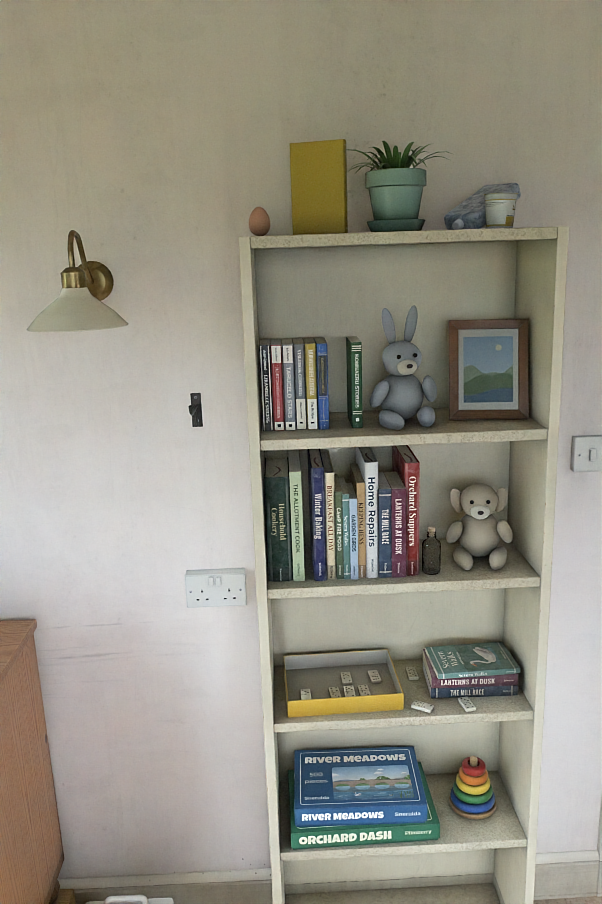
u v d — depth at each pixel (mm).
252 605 1921
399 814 1769
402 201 1478
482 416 1631
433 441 1538
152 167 1659
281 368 1570
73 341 1745
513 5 1605
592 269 1746
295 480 1585
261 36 1603
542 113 1660
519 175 1690
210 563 1889
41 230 1683
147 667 1953
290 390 1576
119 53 1602
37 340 1742
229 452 1822
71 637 1925
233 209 1687
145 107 1629
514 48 1626
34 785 1850
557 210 1711
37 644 1927
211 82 1622
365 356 1741
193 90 1624
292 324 1717
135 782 2035
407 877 2098
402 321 1724
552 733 2043
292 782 1931
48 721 1981
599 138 1677
